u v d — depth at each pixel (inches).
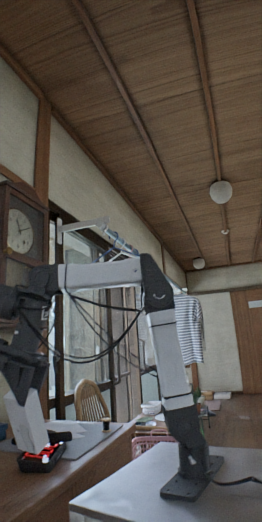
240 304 229.71
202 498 18.33
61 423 40.76
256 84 66.36
